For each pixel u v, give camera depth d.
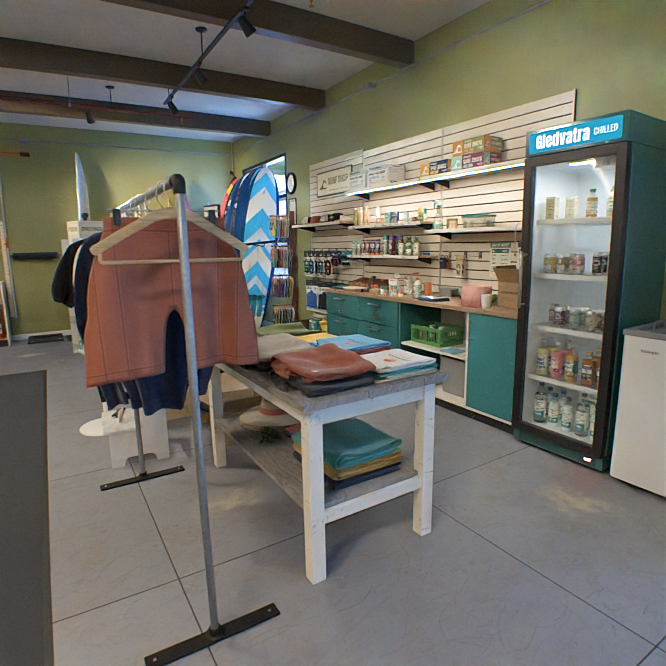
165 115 5.355
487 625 1.566
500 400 3.163
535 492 2.423
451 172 3.608
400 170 4.394
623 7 2.659
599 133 2.339
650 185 2.407
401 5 3.517
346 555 1.956
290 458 2.190
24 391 4.285
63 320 7.139
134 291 1.424
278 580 1.809
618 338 2.443
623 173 2.261
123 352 1.415
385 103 4.600
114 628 1.566
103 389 1.629
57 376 4.813
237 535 2.103
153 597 1.717
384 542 2.039
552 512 2.234
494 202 3.625
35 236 6.775
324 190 5.698
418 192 4.322
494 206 3.617
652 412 2.271
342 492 1.878
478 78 3.619
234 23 3.317
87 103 5.539
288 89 5.240
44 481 2.592
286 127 6.253
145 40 4.016
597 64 2.836
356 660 1.440
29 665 1.403
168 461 2.852
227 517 2.247
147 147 7.423
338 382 1.745
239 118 6.567
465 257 3.926
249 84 4.994
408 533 2.101
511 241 3.534
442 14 3.662
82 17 3.548
